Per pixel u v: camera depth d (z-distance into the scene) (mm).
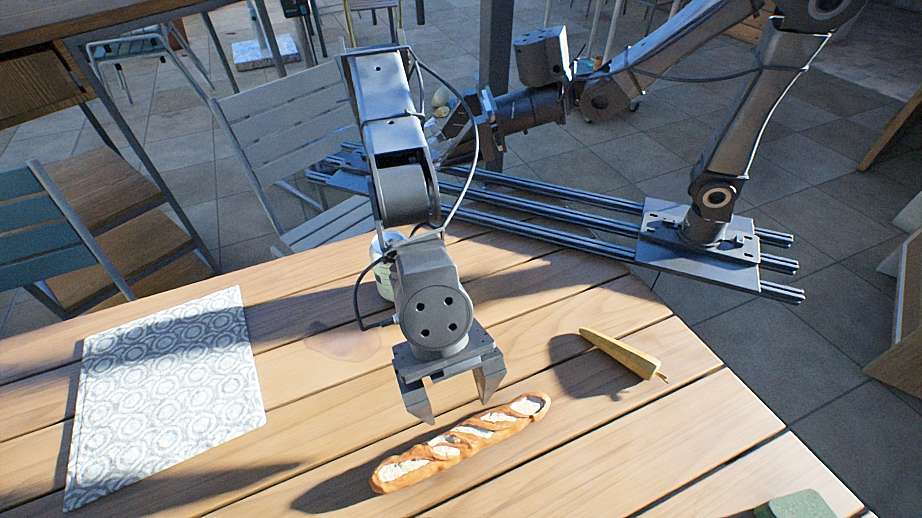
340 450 530
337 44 3654
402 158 433
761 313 1565
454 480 502
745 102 549
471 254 766
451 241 791
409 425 553
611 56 3303
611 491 489
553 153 2359
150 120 2767
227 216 2049
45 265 956
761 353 1449
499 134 634
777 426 536
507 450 524
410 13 4208
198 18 4284
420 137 406
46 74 1059
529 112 636
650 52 527
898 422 1273
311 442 538
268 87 1118
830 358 1429
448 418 555
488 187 2145
